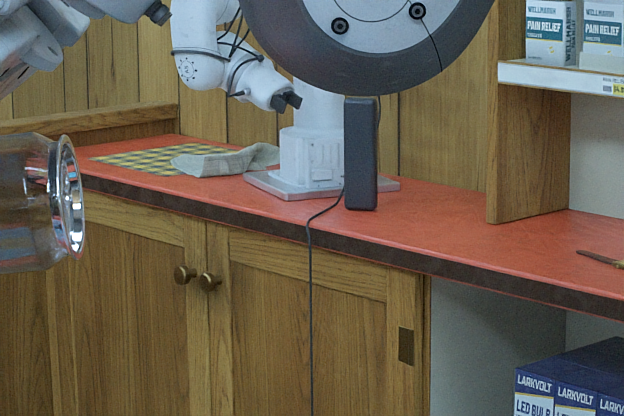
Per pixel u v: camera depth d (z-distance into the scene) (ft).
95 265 8.895
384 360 7.174
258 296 7.805
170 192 8.106
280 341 7.726
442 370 7.097
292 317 7.628
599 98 7.294
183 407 8.441
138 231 8.491
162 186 8.198
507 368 7.401
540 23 6.891
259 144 8.825
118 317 8.793
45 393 9.544
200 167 8.674
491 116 7.115
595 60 6.700
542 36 6.894
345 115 7.459
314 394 7.588
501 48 7.046
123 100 10.286
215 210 7.830
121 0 2.253
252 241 7.753
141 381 8.714
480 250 6.730
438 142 8.178
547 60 6.897
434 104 8.160
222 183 8.260
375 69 2.006
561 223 7.231
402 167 8.407
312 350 7.322
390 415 7.172
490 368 7.318
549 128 7.348
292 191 7.812
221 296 8.008
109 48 10.326
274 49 2.038
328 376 7.489
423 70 2.034
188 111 9.766
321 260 7.382
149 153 9.162
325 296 7.421
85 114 9.407
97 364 9.037
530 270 6.379
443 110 8.117
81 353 9.154
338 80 2.037
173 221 8.232
